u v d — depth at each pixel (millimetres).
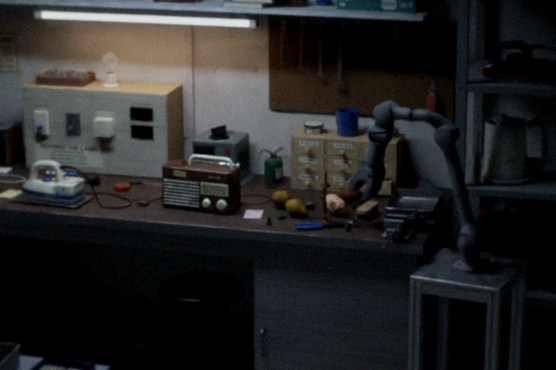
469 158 5519
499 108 5436
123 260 6034
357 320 5079
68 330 6197
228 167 5258
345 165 5474
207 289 5324
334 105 5593
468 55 4961
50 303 6058
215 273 5486
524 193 5013
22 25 5874
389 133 4917
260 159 5750
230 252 5166
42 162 5371
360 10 5294
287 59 5595
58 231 5331
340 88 5568
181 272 5977
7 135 5834
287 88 5626
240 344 5992
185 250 5211
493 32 5366
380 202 5379
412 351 4901
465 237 4824
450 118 5483
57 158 5776
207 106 5750
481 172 5167
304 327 5141
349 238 4990
